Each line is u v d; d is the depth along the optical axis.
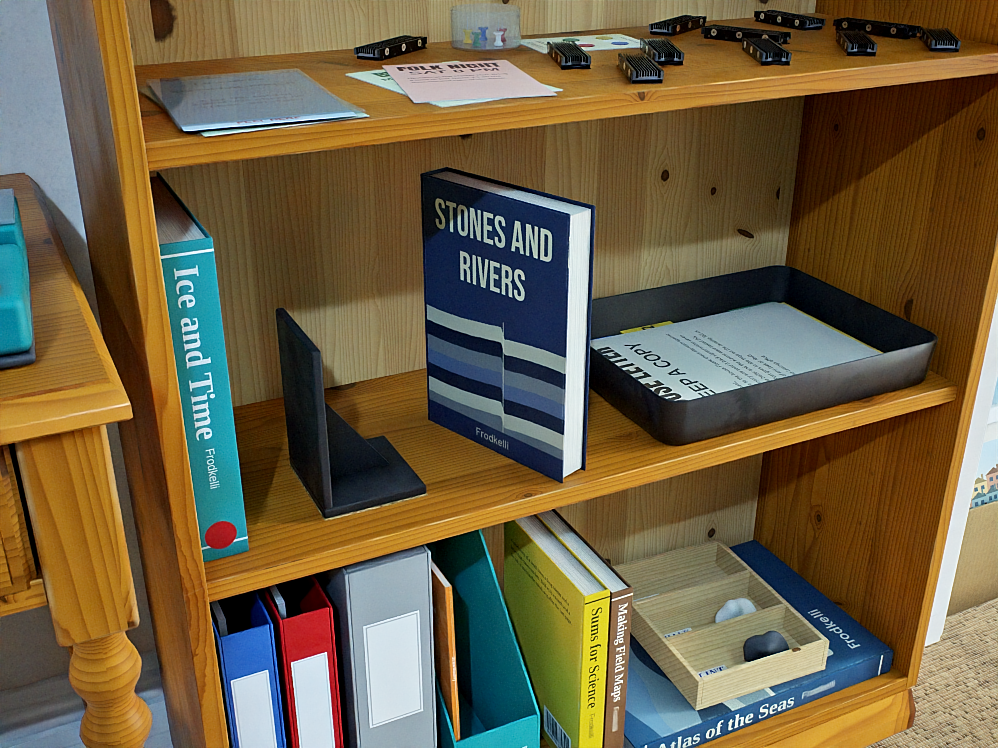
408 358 1.151
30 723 1.134
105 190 0.753
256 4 0.946
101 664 0.640
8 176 0.910
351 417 1.063
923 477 1.194
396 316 1.125
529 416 0.953
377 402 1.091
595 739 1.118
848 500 1.312
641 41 0.975
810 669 1.236
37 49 0.912
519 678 1.078
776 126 1.245
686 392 1.084
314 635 0.893
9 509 0.572
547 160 1.132
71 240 0.983
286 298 1.064
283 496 0.934
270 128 0.711
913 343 1.141
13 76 0.912
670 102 0.839
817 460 1.349
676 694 1.210
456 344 0.992
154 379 0.733
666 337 1.205
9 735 1.125
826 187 1.243
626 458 0.991
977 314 1.086
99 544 0.602
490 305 0.943
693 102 0.848
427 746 1.002
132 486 1.025
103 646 0.635
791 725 1.212
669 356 1.160
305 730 0.928
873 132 1.164
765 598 1.325
